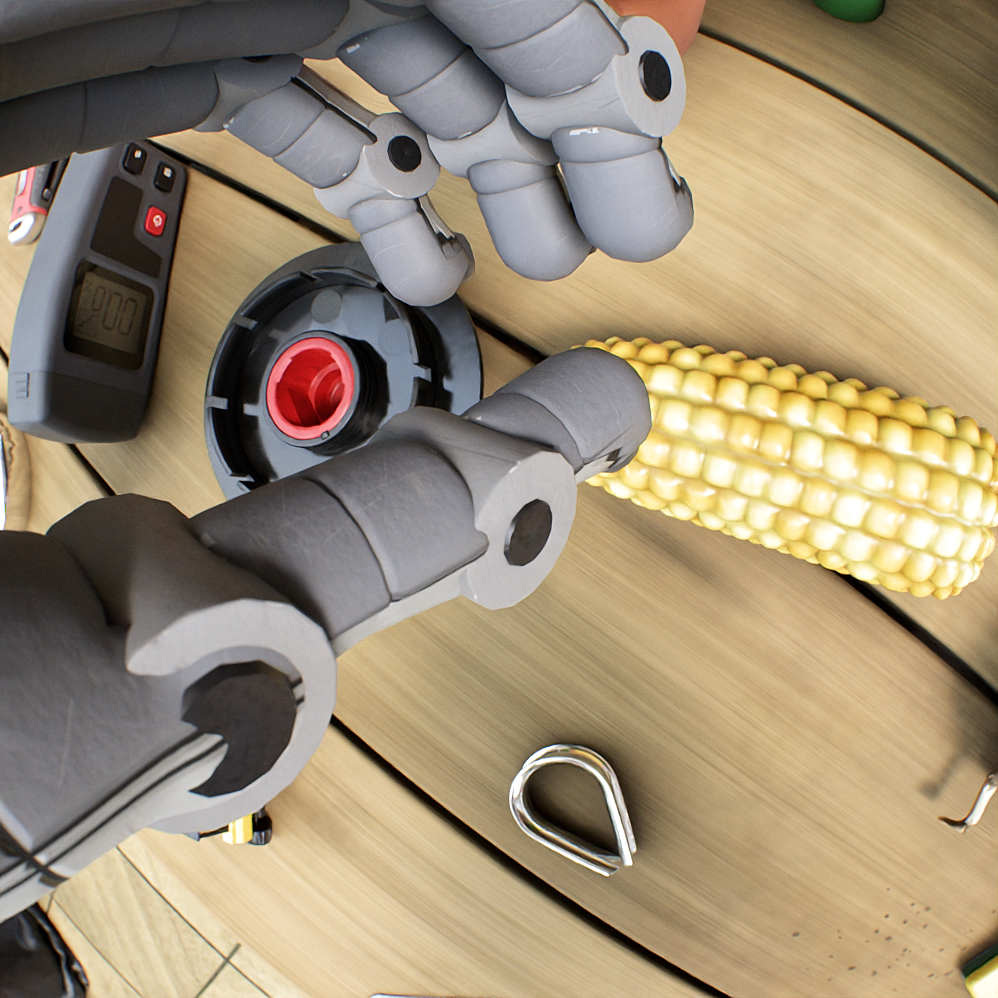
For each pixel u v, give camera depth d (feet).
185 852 0.823
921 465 0.425
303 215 0.773
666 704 0.630
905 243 0.555
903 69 0.539
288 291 0.665
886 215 0.561
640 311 0.642
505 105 0.247
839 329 0.581
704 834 0.614
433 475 0.207
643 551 0.640
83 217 0.652
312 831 0.752
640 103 0.200
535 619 0.671
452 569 0.203
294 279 0.642
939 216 0.541
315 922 0.755
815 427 0.457
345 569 0.177
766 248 0.602
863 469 0.438
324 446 0.652
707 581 0.621
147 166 0.733
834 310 0.582
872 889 0.552
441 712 0.700
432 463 0.210
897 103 0.546
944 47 0.517
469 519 0.207
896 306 0.562
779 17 0.583
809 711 0.587
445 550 0.200
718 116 0.613
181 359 0.817
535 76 0.191
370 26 0.204
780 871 0.586
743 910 0.596
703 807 0.615
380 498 0.193
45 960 4.891
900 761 0.553
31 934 5.005
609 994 0.636
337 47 0.223
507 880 0.676
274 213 0.779
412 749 0.711
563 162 0.238
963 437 0.427
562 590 0.663
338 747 0.739
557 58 0.181
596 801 0.649
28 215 0.888
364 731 0.728
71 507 0.887
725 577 0.616
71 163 0.678
